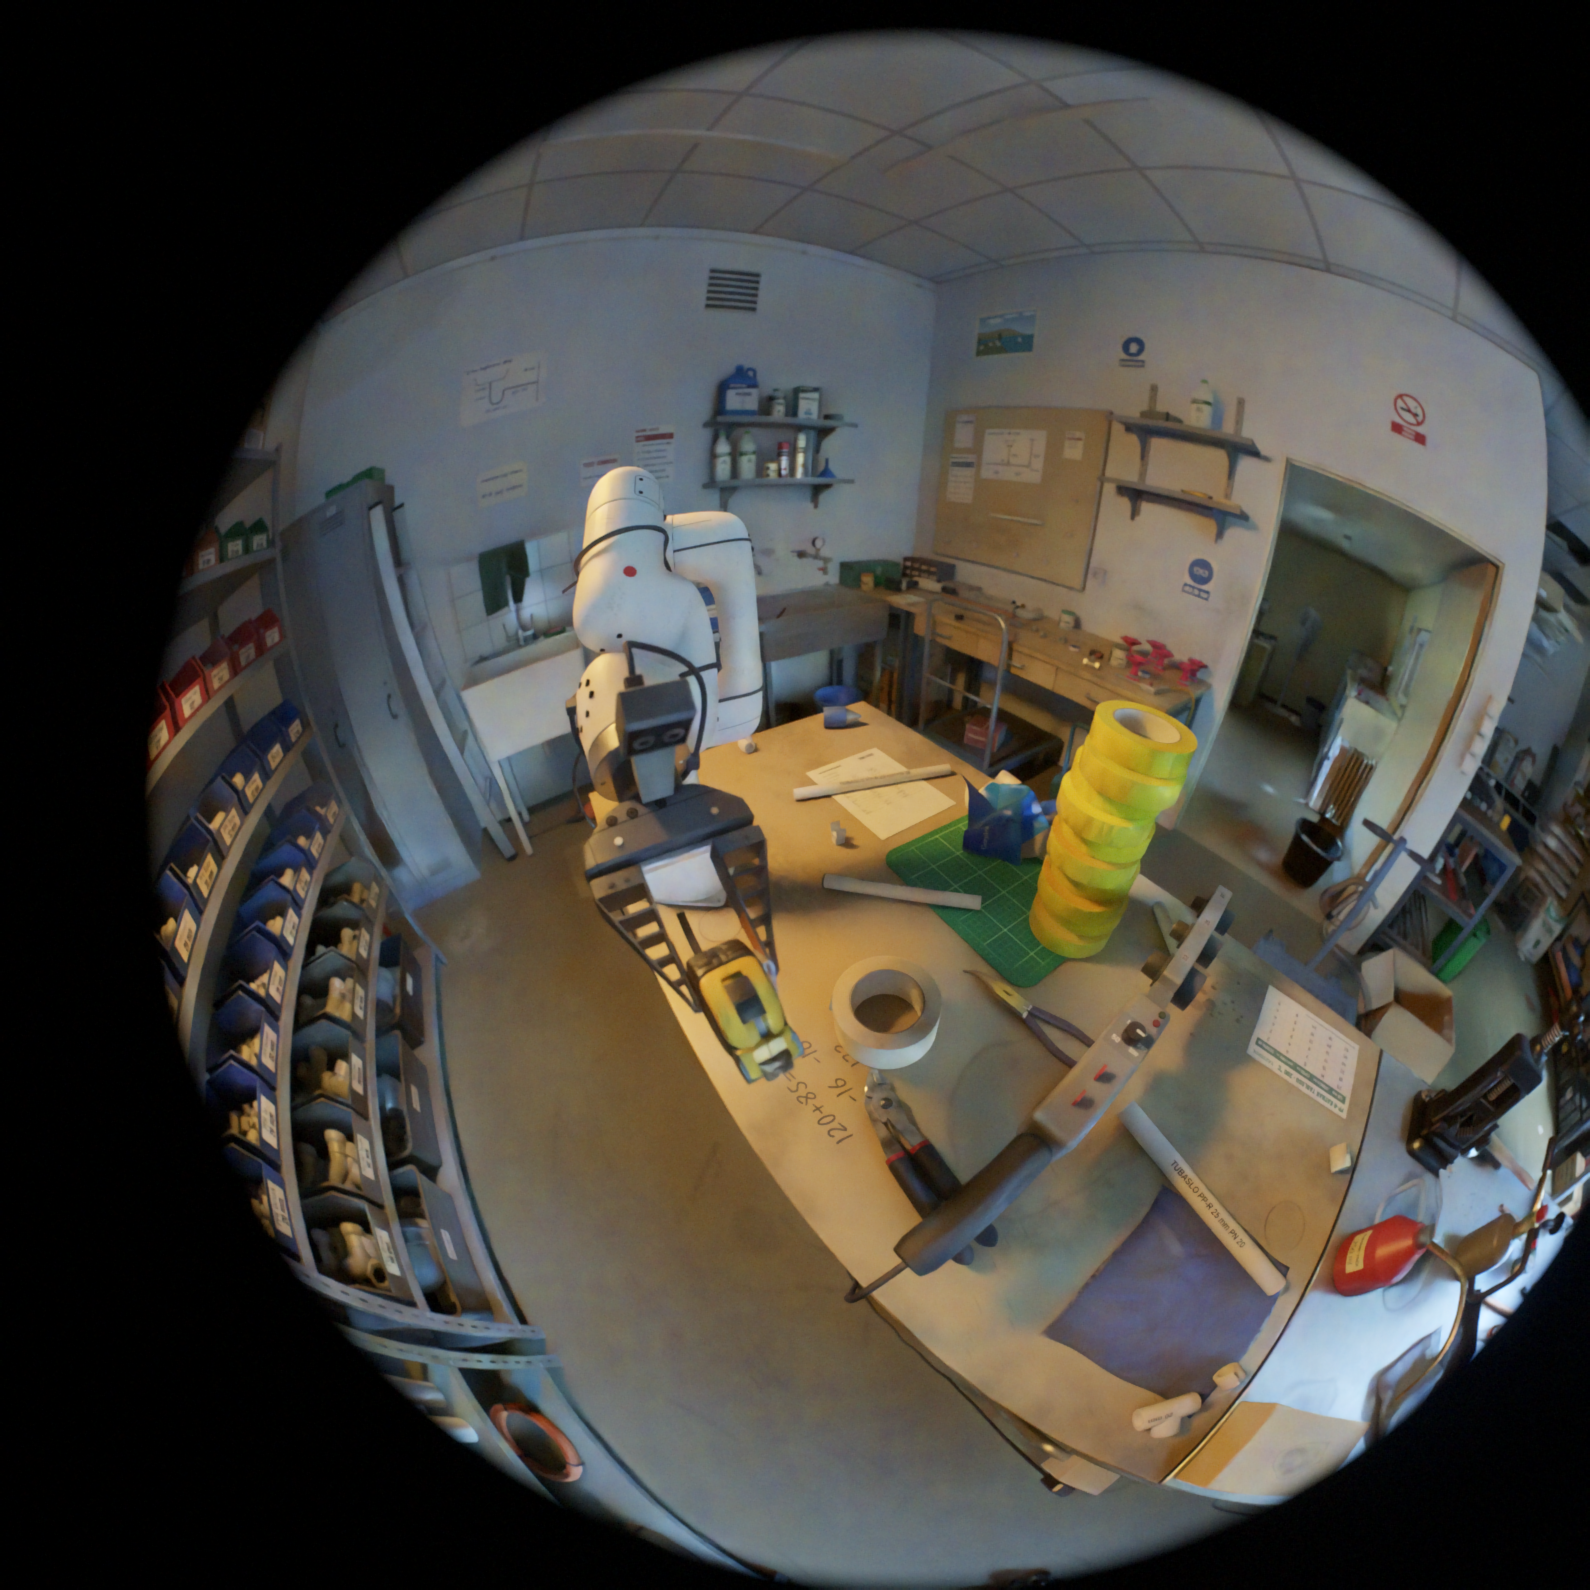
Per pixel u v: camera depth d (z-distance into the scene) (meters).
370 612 0.763
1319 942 1.667
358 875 0.780
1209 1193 0.310
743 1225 0.826
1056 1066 0.465
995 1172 0.276
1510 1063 0.175
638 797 0.280
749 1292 0.682
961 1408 0.463
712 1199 0.866
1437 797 1.127
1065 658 1.790
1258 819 2.453
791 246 1.172
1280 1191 0.307
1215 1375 0.147
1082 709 2.455
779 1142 0.376
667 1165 0.911
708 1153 0.966
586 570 0.293
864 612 2.242
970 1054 0.476
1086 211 0.748
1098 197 0.621
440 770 1.356
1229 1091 0.424
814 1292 0.712
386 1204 0.246
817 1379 0.512
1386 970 1.238
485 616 1.412
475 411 0.846
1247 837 2.292
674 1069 1.143
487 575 1.288
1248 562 1.497
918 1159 0.363
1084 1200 0.341
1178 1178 0.333
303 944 0.365
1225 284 0.820
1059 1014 0.520
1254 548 1.449
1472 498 0.562
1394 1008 1.068
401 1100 0.581
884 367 1.992
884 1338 0.628
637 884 0.252
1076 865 0.518
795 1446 0.328
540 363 0.919
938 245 1.260
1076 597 2.216
